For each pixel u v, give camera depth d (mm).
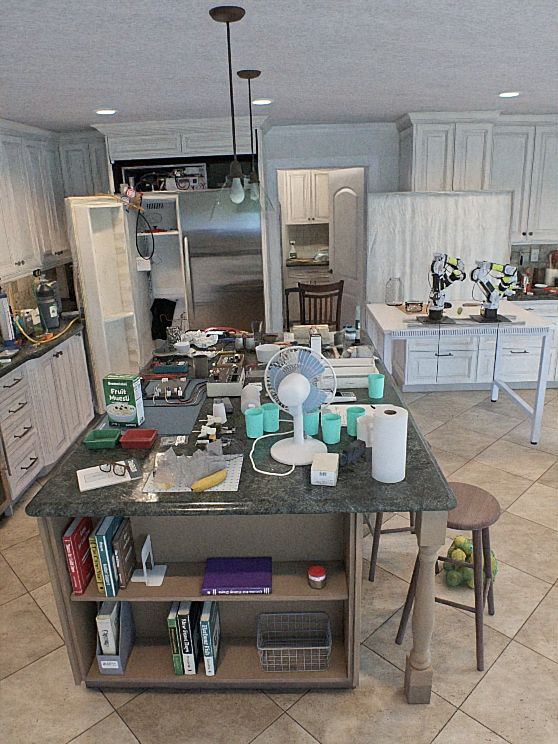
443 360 4868
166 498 1708
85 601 2010
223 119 4121
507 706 1919
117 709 1975
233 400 2509
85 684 2083
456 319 3803
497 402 4717
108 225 4314
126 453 2022
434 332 3624
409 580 2600
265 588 1853
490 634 2251
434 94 3426
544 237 4765
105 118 3897
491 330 3609
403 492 1690
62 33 1877
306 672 1975
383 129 4815
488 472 3562
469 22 1931
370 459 1908
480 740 1800
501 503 3203
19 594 2589
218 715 1940
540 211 4691
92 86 2790
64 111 3497
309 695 2009
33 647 2268
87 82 2688
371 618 2375
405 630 2298
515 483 3413
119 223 4320
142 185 4619
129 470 1881
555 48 2304
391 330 3642
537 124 4478
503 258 4396
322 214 7358
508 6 1756
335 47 2242
